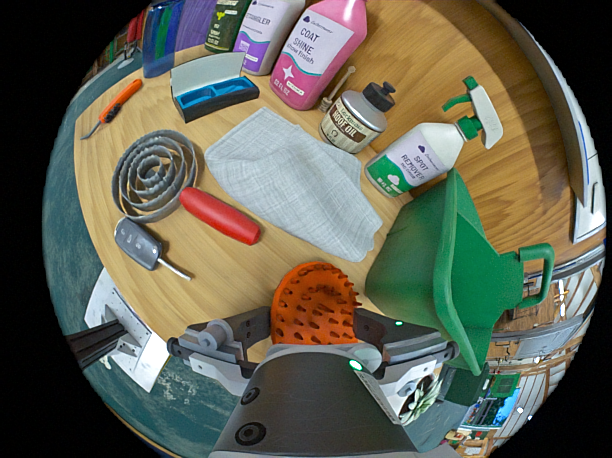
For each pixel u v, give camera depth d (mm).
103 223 78
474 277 202
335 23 110
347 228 208
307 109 263
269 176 154
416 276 147
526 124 102
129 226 93
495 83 101
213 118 177
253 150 193
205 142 166
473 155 214
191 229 141
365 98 194
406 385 61
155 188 110
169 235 127
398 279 168
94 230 67
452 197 168
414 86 195
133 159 102
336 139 244
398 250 209
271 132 215
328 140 253
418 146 198
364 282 229
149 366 212
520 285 140
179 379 471
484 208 260
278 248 184
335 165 229
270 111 226
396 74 194
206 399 498
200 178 156
